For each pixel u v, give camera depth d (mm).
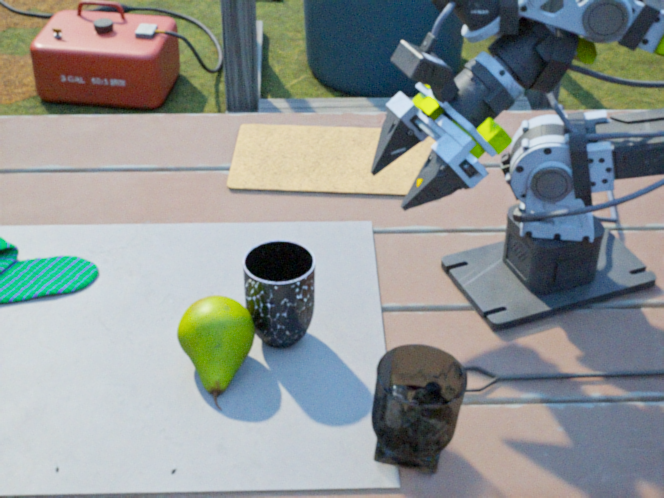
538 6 1036
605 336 1183
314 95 3126
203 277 1252
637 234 1332
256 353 1151
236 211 1365
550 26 1073
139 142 1493
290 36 3425
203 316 1086
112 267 1266
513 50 1079
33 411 1081
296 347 1159
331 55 3079
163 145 1487
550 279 1204
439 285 1250
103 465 1026
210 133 1513
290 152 1465
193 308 1099
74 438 1053
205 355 1087
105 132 1513
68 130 1516
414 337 1180
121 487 1005
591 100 3115
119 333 1174
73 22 3099
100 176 1426
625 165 1125
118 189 1402
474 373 1136
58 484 1007
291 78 3206
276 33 3441
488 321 1188
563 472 1029
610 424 1079
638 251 1304
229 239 1311
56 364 1135
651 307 1232
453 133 1056
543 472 1029
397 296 1233
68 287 1228
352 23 2976
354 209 1371
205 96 3116
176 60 3150
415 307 1221
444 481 1019
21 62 3269
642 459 1043
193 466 1026
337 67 3087
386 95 3093
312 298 1125
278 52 3337
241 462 1030
